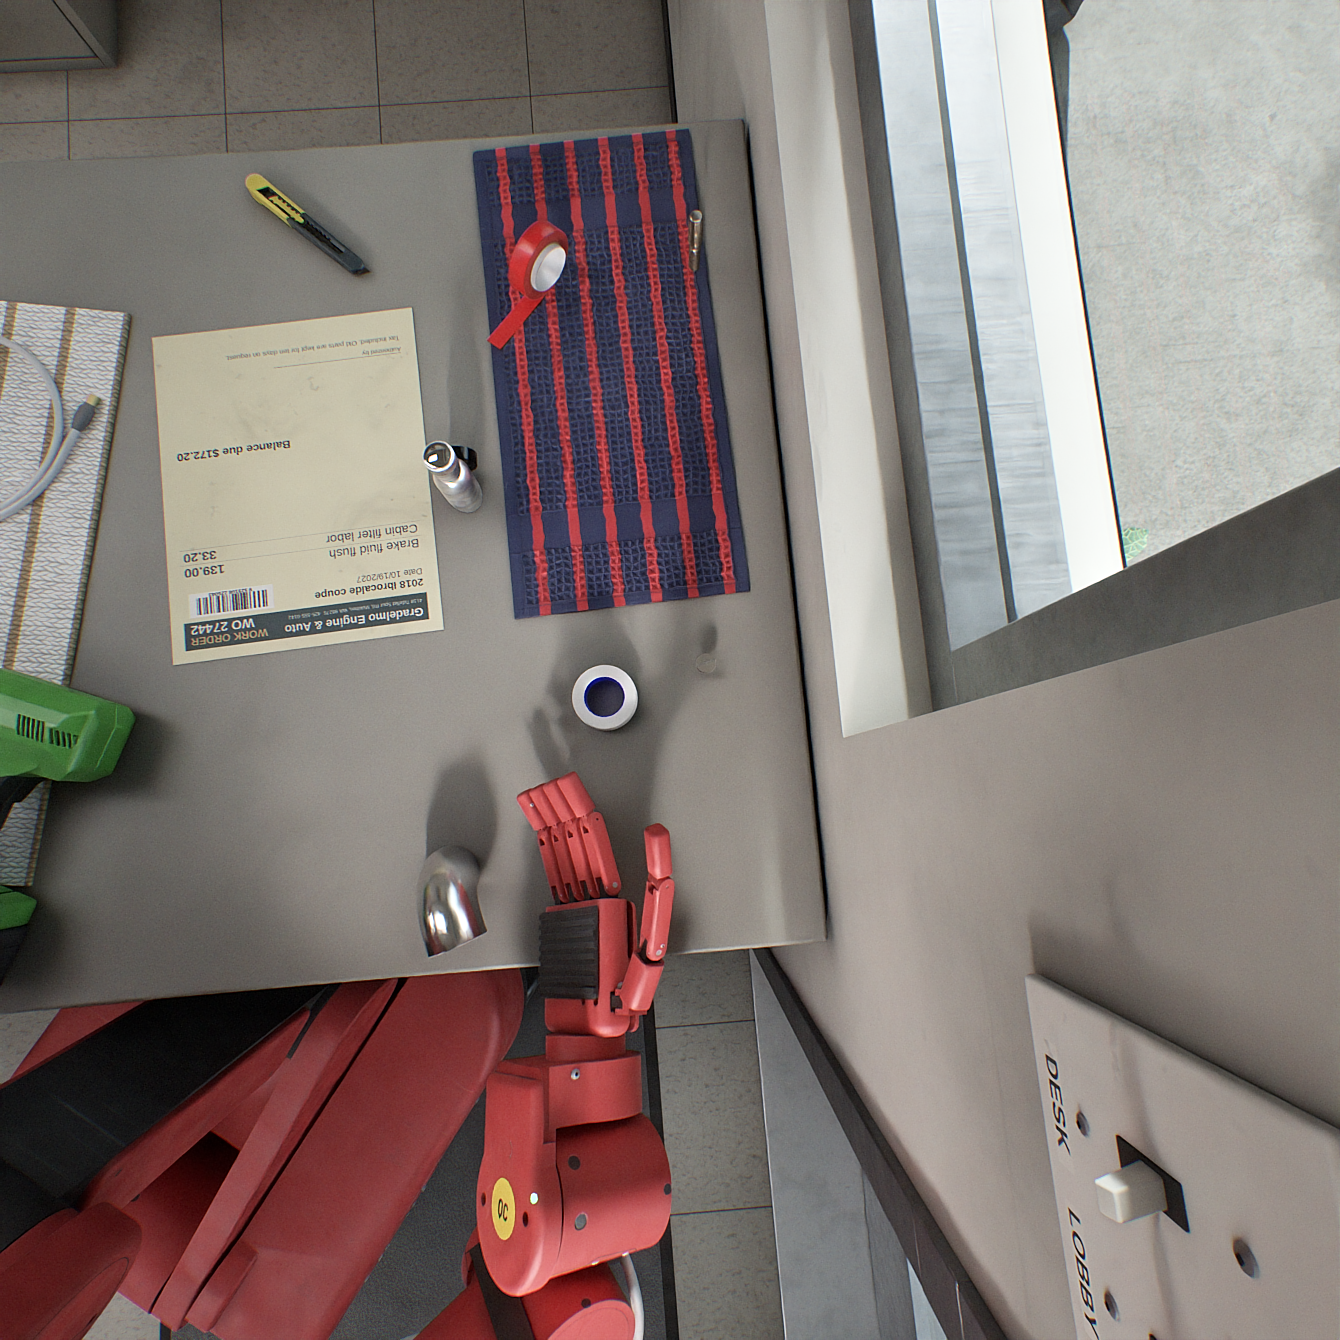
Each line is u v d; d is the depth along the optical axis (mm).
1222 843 162
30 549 616
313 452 628
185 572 616
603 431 629
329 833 593
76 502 621
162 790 596
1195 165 1540
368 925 584
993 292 491
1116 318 1502
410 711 604
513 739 601
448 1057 969
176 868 589
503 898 587
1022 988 264
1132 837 194
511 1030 1042
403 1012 975
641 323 640
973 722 287
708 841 592
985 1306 326
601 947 492
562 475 624
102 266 649
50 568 614
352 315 643
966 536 472
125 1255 531
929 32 513
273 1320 933
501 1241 441
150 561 618
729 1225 1303
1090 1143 216
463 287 647
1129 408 1480
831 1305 1284
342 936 583
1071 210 549
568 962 511
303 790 597
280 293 646
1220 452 1469
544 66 1565
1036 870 247
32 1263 470
